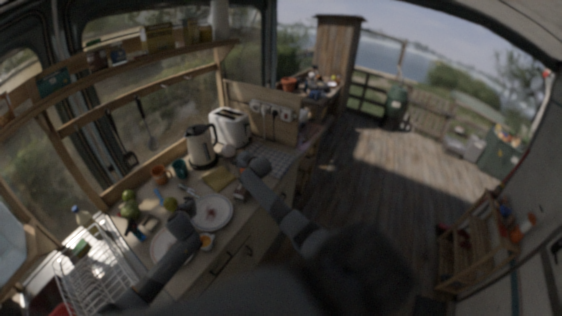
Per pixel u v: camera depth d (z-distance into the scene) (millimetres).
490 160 1965
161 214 755
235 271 913
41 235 378
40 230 391
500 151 1774
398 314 940
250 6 1219
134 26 3724
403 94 2592
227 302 98
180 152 1085
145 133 2816
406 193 1918
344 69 2433
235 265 880
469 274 814
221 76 1123
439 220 1569
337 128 3371
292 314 92
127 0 535
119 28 3397
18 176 1038
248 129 1145
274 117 1060
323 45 2397
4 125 191
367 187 2015
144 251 606
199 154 943
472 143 2217
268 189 595
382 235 155
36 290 277
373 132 3020
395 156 2488
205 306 95
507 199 767
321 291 122
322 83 2054
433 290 1015
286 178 1099
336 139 2803
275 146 1184
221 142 1178
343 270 139
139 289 336
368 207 1790
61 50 375
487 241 814
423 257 1277
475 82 7646
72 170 526
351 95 3444
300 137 1518
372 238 149
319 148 2607
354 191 1972
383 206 1790
